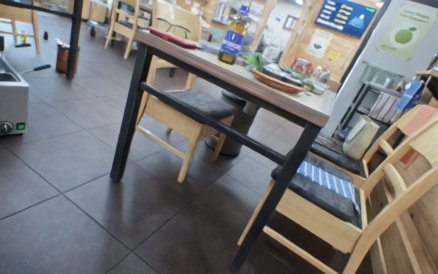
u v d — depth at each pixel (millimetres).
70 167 1164
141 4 3240
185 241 1021
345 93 2594
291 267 1099
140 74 966
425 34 2221
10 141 1177
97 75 2379
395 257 1170
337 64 5080
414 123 1409
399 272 1084
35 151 1176
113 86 2272
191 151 1281
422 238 1117
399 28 2289
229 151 1830
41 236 832
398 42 2314
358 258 880
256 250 1115
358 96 2475
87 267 796
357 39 4841
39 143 1236
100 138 1462
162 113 1318
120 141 1094
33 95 1627
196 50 949
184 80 3404
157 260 903
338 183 1055
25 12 2129
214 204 1295
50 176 1074
